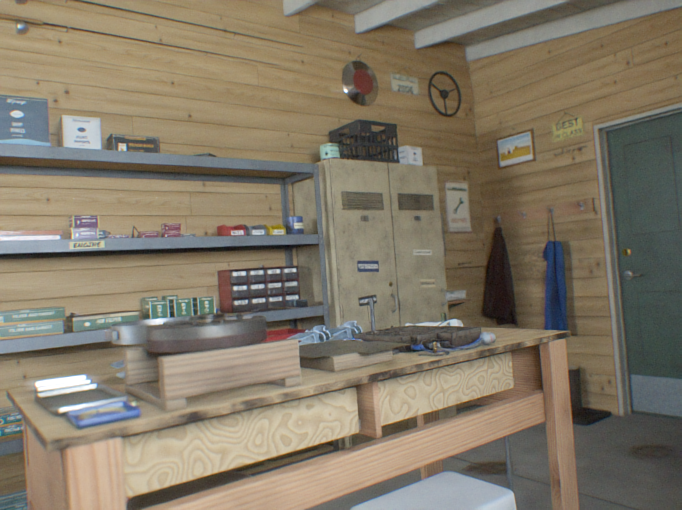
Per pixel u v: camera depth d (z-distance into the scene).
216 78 3.413
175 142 3.230
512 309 4.461
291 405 1.300
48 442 0.888
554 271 4.210
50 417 1.056
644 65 3.651
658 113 3.604
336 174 3.328
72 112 2.909
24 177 2.754
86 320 2.593
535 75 4.319
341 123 3.959
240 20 3.546
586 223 4.027
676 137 3.598
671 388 3.676
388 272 3.510
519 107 4.449
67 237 2.851
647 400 3.807
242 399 1.102
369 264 3.424
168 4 3.268
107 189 2.989
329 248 3.351
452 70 4.704
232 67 3.484
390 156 4.211
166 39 3.243
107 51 3.038
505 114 4.560
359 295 3.361
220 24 3.456
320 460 1.244
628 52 3.732
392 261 3.537
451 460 3.252
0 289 2.657
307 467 1.211
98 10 3.025
